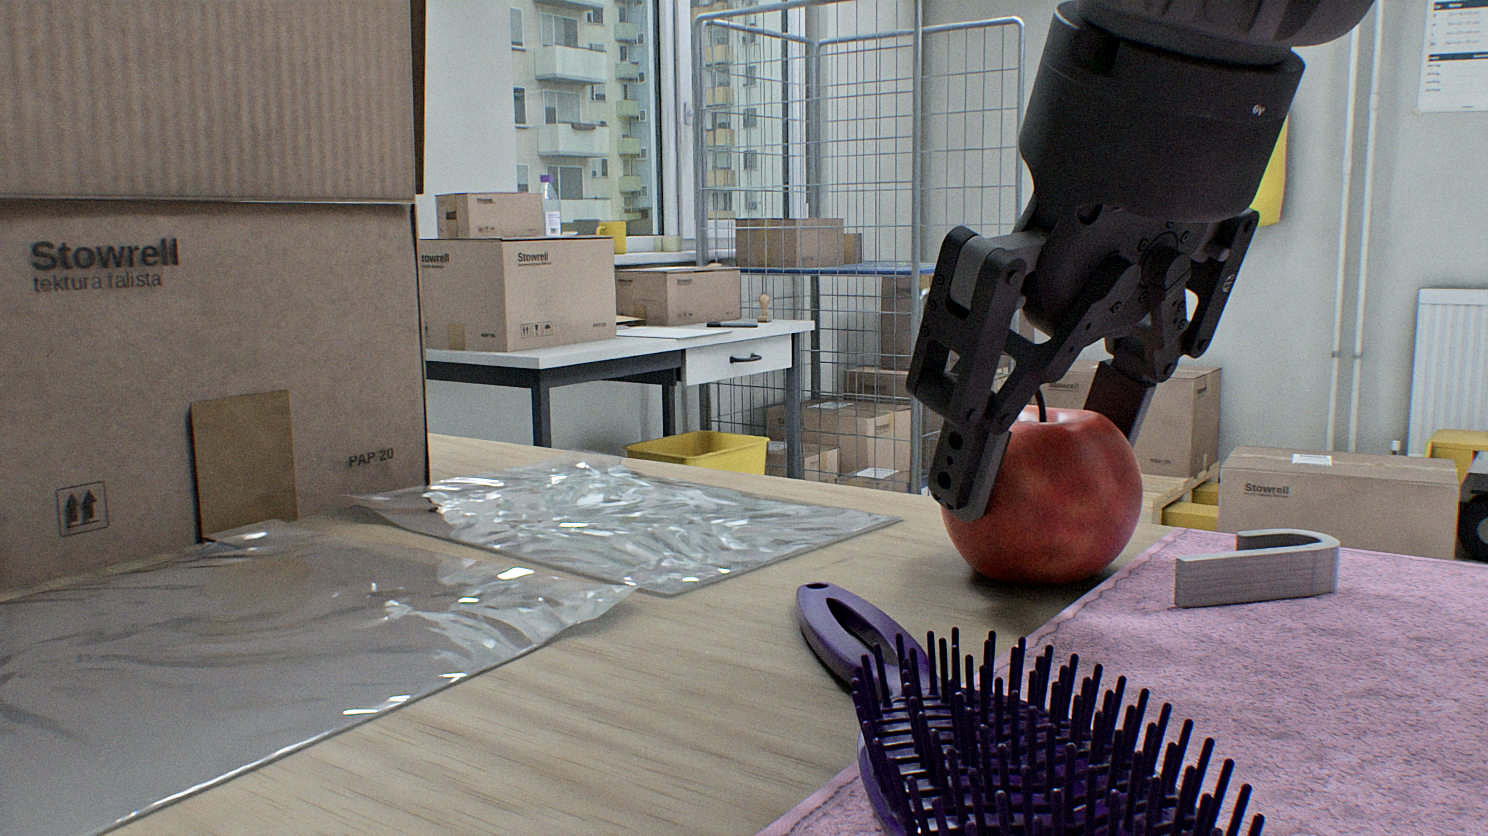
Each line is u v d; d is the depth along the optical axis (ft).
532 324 9.128
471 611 1.384
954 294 1.225
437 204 9.443
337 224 1.861
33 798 0.937
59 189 1.493
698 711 1.089
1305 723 1.006
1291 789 0.890
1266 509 11.135
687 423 13.130
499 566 1.567
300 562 1.598
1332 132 13.970
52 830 0.886
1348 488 10.787
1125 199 1.185
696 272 12.056
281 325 1.790
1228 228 1.419
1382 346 13.977
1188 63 1.113
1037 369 1.283
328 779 0.964
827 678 1.164
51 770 0.986
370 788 0.947
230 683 1.172
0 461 1.472
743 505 1.889
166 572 1.560
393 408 1.981
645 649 1.251
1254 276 14.668
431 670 1.200
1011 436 1.409
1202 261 1.448
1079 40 1.171
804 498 1.932
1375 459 11.471
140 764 0.995
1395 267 13.791
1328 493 10.870
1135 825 0.684
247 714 1.096
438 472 2.180
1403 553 10.655
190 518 1.688
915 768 0.865
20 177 1.453
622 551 1.631
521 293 9.000
